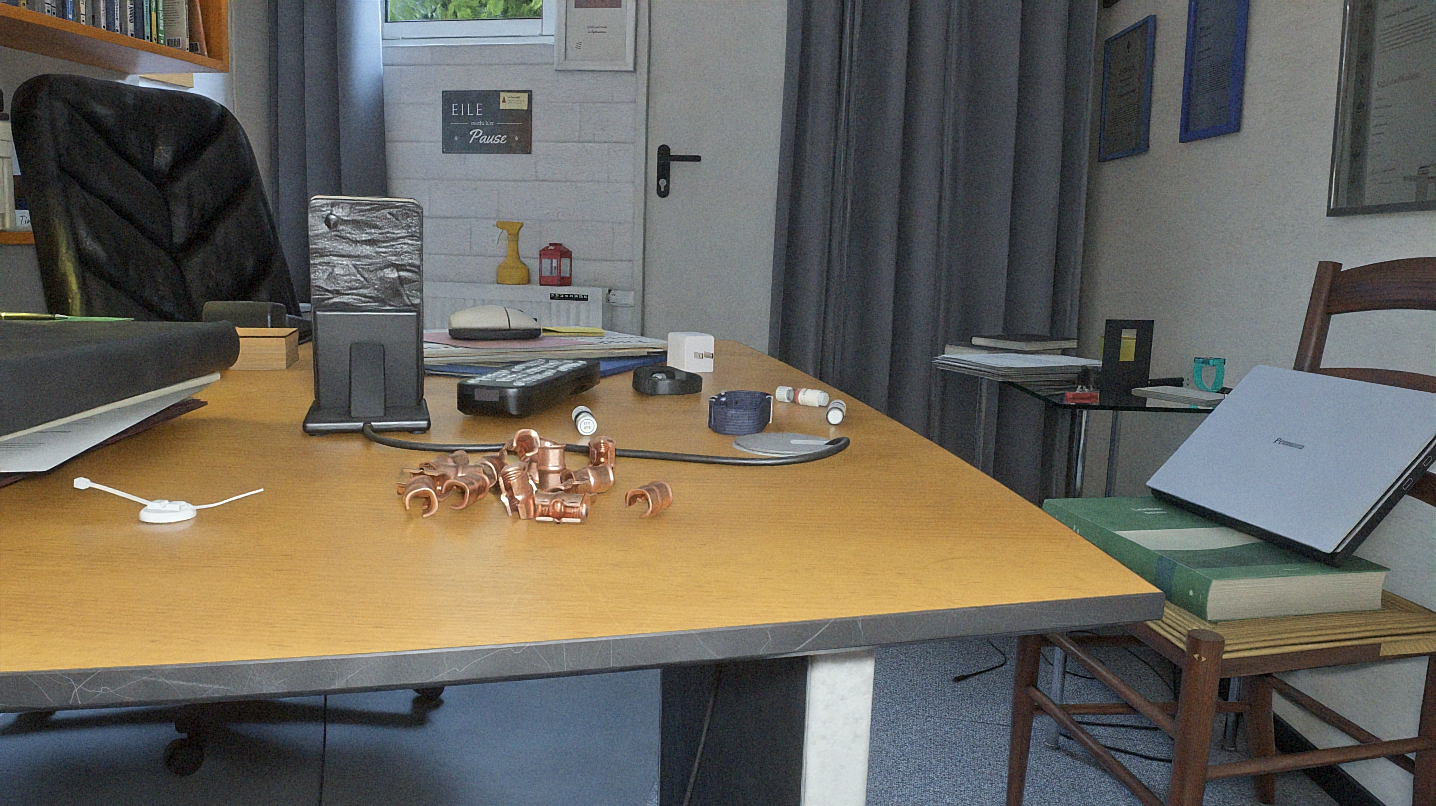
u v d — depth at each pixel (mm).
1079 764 1740
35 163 1701
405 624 352
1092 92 2867
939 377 2964
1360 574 1226
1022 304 2823
